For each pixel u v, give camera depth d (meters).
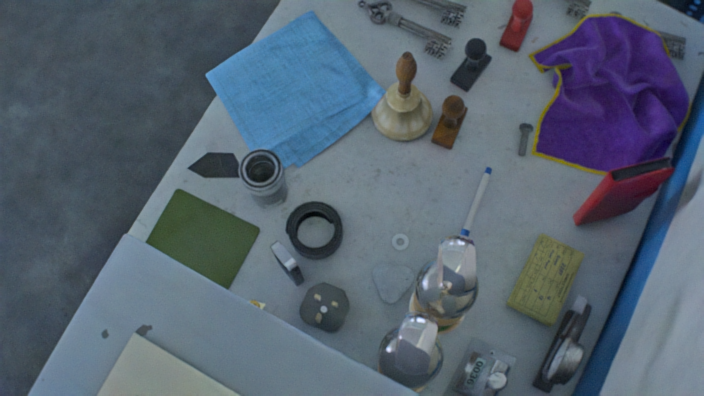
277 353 0.467
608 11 1.038
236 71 1.020
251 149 0.986
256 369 0.464
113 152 1.870
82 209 1.825
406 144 0.982
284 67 1.020
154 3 2.009
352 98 1.001
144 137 1.880
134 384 0.460
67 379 0.465
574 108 0.958
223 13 1.988
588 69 0.965
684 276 0.674
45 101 1.928
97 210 1.822
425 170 0.970
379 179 0.968
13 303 1.754
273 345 0.468
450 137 0.963
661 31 1.006
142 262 0.489
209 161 0.984
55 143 1.886
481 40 0.942
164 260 0.488
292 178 0.973
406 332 0.633
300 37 1.032
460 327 0.904
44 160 1.872
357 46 1.031
